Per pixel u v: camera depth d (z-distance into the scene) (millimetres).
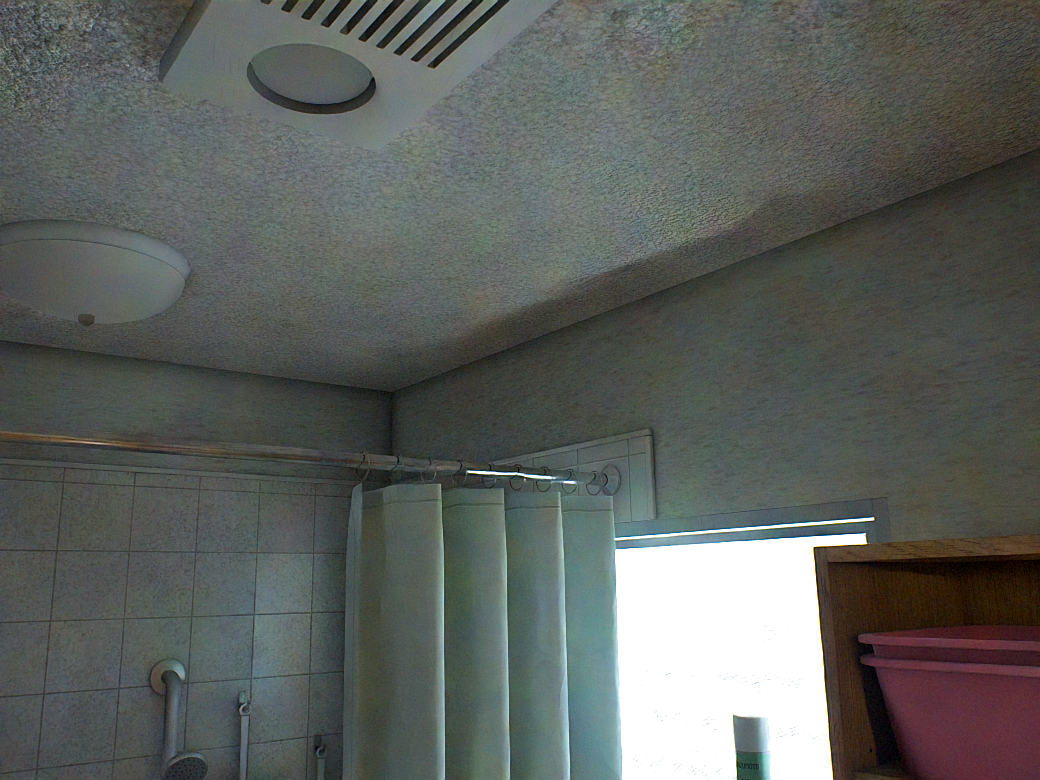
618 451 1736
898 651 910
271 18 837
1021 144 1154
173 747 1944
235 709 2106
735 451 1515
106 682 1950
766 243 1479
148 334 1936
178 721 1966
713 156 1174
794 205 1331
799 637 1388
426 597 1368
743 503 1488
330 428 2403
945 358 1234
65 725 1886
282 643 2204
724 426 1541
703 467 1568
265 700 2153
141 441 1210
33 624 1885
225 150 1135
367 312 1810
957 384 1216
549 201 1303
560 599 1511
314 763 2197
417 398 2422
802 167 1209
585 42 922
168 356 2119
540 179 1232
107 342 1992
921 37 922
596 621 1588
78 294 1391
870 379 1324
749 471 1486
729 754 1469
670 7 868
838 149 1160
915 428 1258
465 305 1776
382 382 2424
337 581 2323
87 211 1308
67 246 1337
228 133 1093
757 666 1445
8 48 913
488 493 1490
